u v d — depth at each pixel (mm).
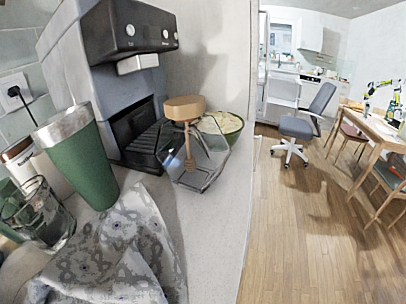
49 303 73
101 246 143
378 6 849
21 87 188
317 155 1652
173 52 368
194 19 297
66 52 155
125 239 153
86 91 192
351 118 1016
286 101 2019
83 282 84
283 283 673
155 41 196
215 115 286
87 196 163
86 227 164
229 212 185
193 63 372
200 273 127
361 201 967
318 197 1144
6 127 172
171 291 111
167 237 136
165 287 114
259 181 1419
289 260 782
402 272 374
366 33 1333
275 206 1161
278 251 852
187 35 329
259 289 678
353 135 1166
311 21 1942
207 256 142
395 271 406
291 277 688
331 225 892
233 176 238
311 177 1362
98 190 170
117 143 266
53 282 68
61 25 125
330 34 2074
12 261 92
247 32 283
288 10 2188
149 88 328
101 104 207
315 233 884
